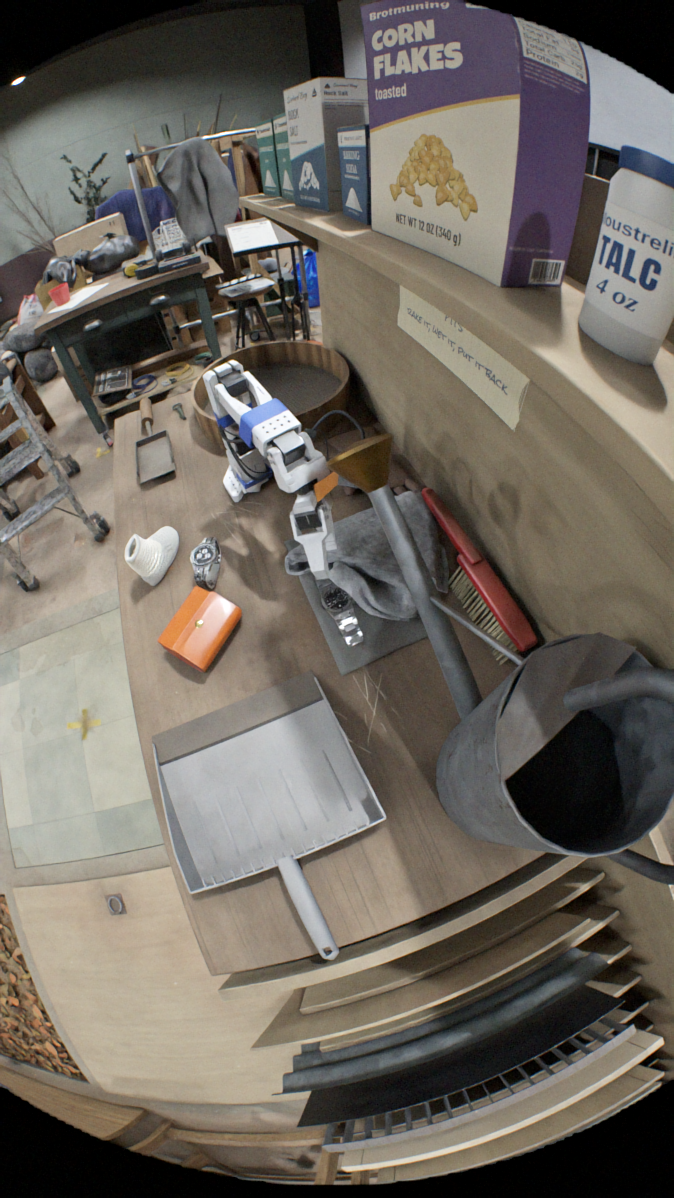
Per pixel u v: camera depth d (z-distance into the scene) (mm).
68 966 817
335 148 307
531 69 72
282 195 503
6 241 3117
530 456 415
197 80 2215
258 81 2490
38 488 1991
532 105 100
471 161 165
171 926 941
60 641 1486
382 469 373
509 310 198
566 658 292
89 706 1343
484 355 414
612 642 295
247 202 531
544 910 437
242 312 2051
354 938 375
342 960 364
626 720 331
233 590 625
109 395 1897
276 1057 692
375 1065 279
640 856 259
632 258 127
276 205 453
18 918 899
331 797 465
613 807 302
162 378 2042
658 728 283
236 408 478
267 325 2154
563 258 207
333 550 590
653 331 149
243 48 1848
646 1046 174
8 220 2869
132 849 1085
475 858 415
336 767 484
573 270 242
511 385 394
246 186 1623
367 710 522
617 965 401
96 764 1233
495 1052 277
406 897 398
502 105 110
